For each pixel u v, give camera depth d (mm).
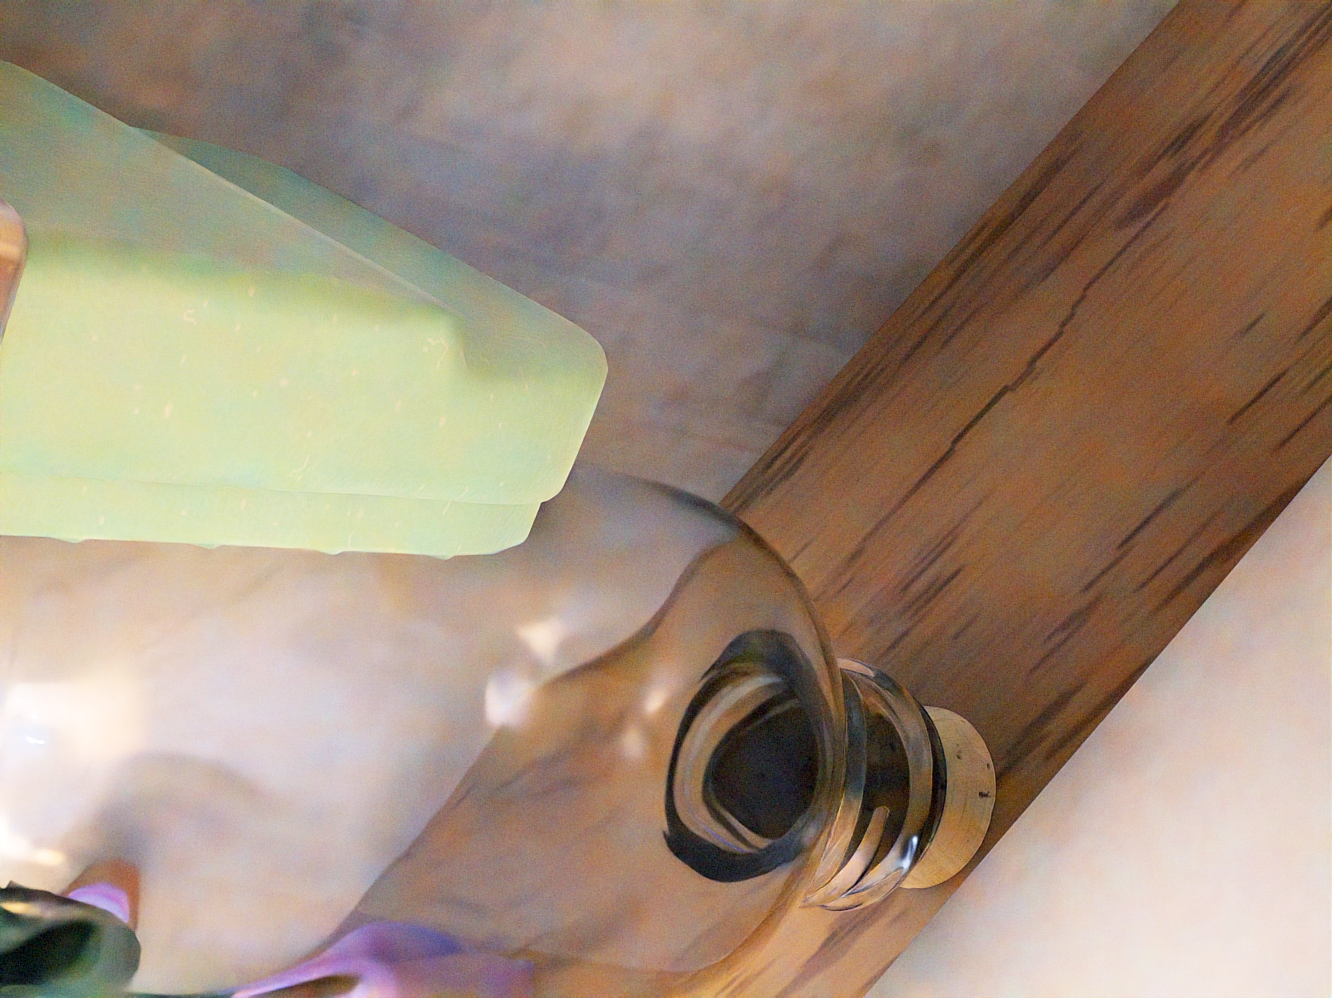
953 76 195
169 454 112
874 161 200
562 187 190
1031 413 206
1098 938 140
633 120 187
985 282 209
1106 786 144
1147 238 198
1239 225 192
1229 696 137
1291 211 188
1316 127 187
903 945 213
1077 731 201
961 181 205
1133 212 199
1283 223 189
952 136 200
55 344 104
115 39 164
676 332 209
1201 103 195
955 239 211
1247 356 191
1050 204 205
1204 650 141
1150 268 198
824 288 211
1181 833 137
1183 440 195
